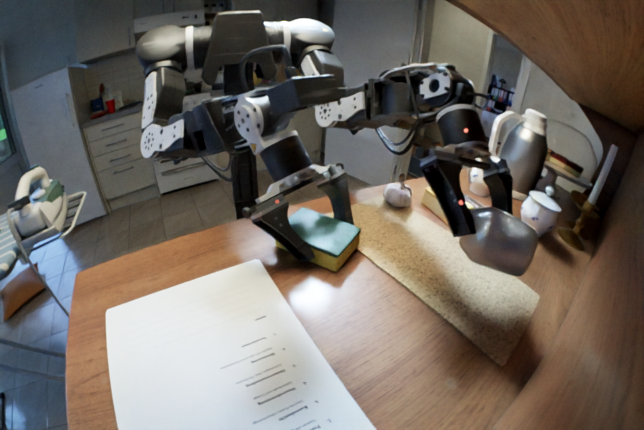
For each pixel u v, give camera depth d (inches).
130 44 56.22
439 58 113.08
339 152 105.99
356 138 96.33
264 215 11.91
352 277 13.56
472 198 21.14
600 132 20.71
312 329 11.11
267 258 14.36
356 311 11.93
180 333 10.31
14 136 52.65
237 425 7.74
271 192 12.53
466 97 10.49
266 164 12.94
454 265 14.45
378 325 11.37
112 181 76.02
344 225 14.71
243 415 8.04
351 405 8.52
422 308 12.14
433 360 10.02
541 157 19.89
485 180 11.81
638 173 9.26
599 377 3.11
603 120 19.50
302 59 17.72
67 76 44.84
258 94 11.61
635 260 4.58
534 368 9.30
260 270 13.45
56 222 15.94
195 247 14.82
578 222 17.15
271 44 16.40
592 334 5.21
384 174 94.93
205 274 13.22
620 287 4.94
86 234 72.26
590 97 14.56
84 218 74.38
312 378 9.29
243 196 25.47
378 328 11.25
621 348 2.90
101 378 8.26
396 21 59.95
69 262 61.47
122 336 9.79
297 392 8.84
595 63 6.39
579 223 17.06
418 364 9.90
